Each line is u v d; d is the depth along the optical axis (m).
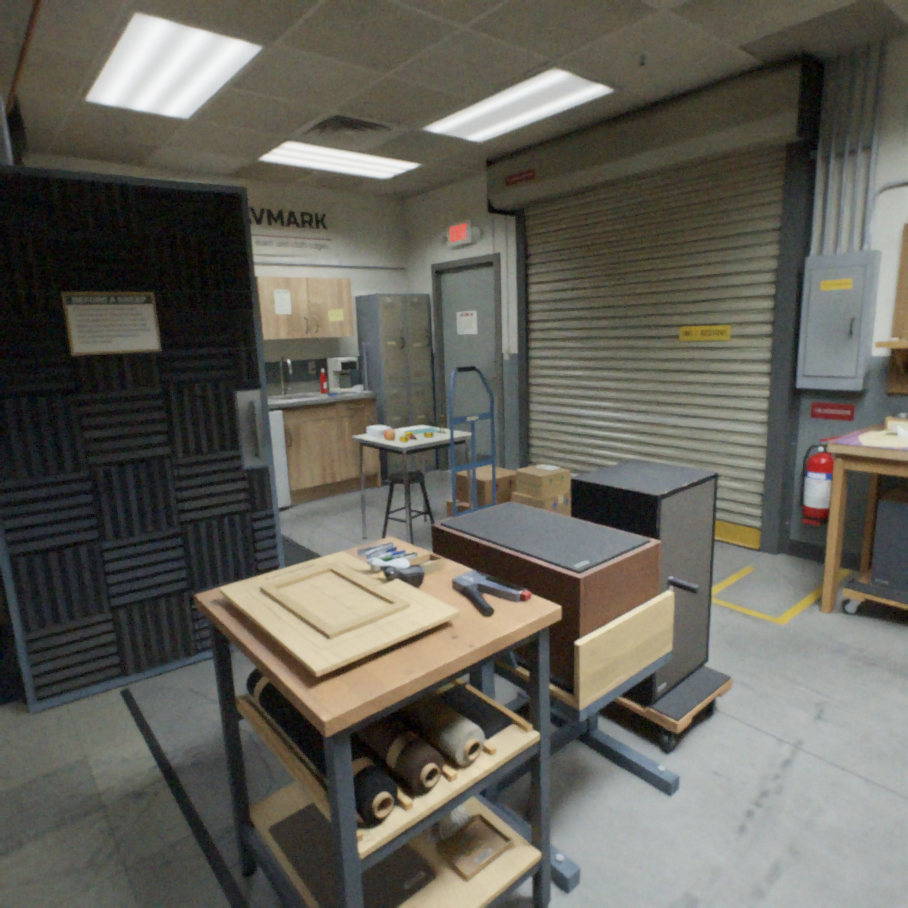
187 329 2.488
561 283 4.698
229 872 1.666
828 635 2.774
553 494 4.088
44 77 3.000
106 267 2.304
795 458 3.613
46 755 2.171
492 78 3.234
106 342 2.335
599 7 2.545
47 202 2.184
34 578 2.320
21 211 2.148
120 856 1.732
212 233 2.499
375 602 1.345
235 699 1.559
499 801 1.879
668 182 3.902
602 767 2.005
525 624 1.297
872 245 3.162
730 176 3.609
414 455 6.112
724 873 1.605
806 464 3.577
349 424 5.404
